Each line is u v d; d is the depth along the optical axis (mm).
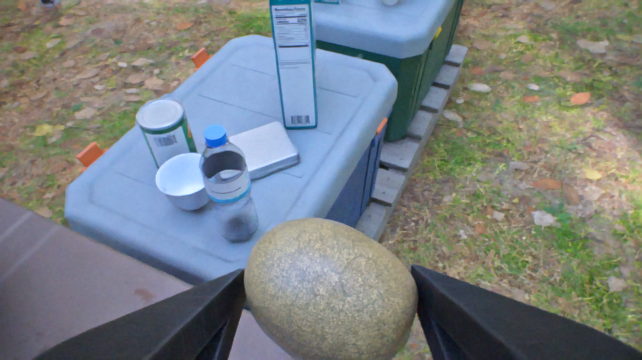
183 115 750
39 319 204
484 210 1316
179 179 767
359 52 1149
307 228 123
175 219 742
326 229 124
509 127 1544
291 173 798
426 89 1440
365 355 114
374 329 112
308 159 821
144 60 1905
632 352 76
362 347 113
